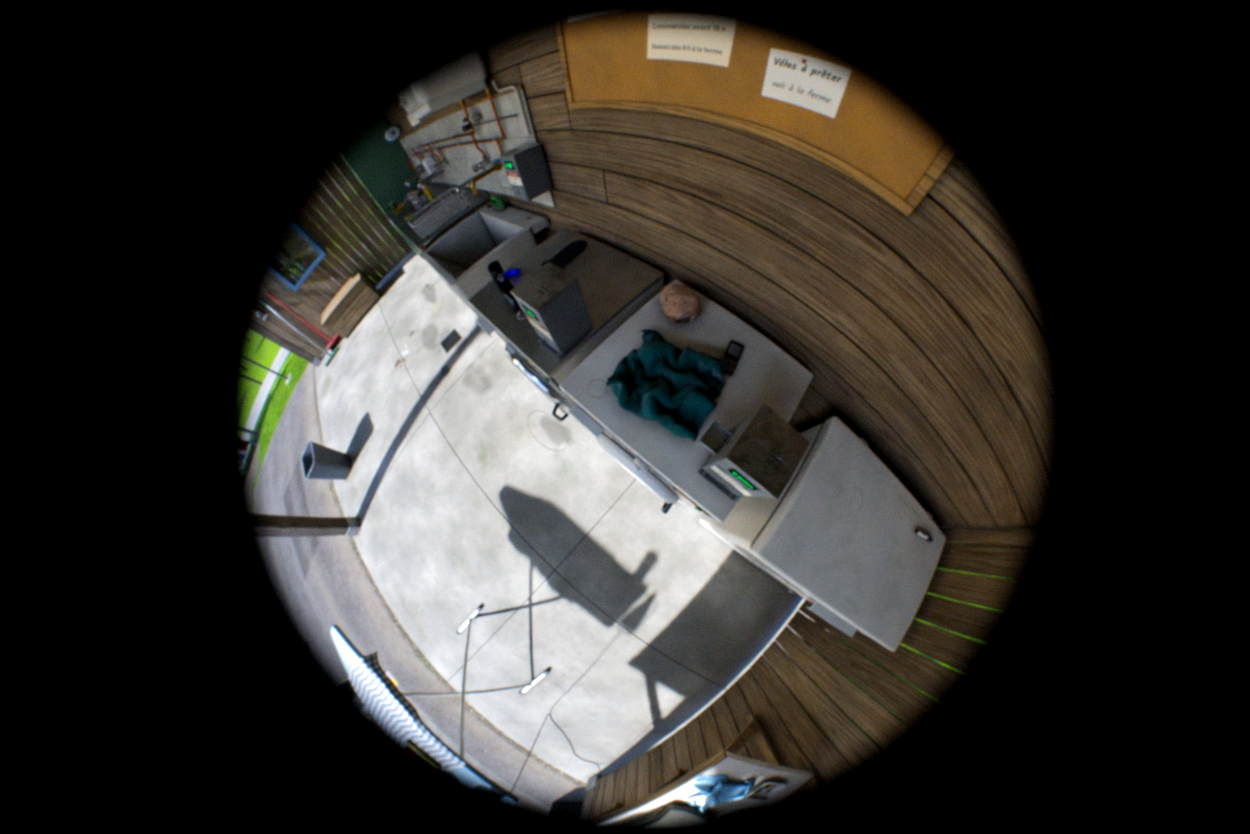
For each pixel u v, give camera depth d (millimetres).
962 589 375
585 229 938
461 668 998
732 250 616
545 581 1262
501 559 1289
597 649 1133
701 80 231
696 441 648
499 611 1179
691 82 243
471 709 874
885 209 257
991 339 222
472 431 1534
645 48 191
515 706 935
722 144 359
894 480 617
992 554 328
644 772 637
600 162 576
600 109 390
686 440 648
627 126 418
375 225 1554
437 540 1295
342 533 1076
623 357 680
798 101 188
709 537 1355
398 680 844
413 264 2208
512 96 392
